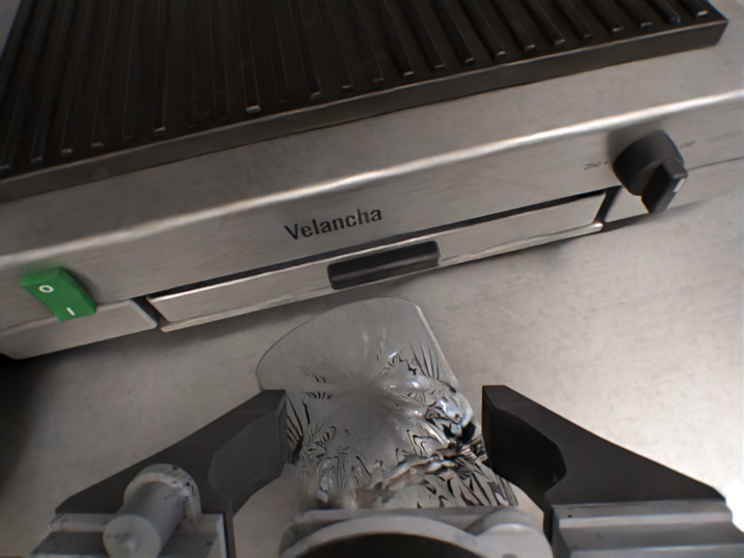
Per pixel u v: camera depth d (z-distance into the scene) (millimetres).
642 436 235
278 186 205
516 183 227
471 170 213
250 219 209
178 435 256
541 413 160
